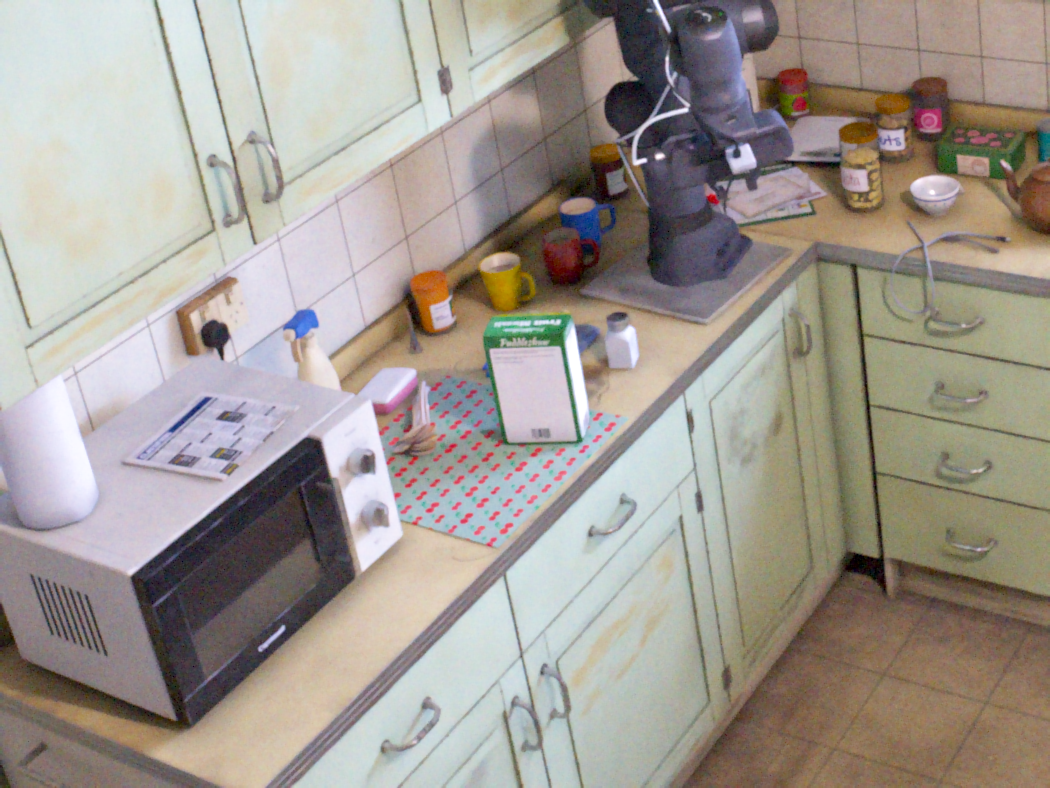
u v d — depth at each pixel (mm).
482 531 2732
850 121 3985
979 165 3690
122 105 2305
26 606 2442
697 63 2608
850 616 3820
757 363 3373
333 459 2557
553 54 3689
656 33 3169
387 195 3272
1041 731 3447
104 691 2434
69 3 2212
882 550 4019
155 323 2802
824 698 3593
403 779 2534
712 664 3341
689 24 2604
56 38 2200
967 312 3423
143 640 2319
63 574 2351
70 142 2236
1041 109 3861
